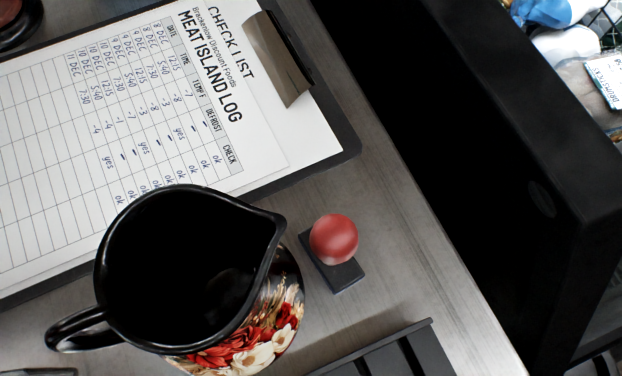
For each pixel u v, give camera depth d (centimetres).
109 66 39.9
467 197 44.3
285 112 37.9
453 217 49.1
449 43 37.0
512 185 36.4
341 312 32.0
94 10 43.1
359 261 33.4
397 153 36.8
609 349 54.4
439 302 32.1
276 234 18.8
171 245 22.9
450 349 30.9
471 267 49.7
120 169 36.0
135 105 38.2
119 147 36.7
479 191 41.7
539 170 32.5
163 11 42.2
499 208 39.6
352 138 37.0
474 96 36.5
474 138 39.0
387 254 33.5
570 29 74.4
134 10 42.6
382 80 52.8
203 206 20.5
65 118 37.9
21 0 41.3
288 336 26.4
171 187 19.7
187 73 39.4
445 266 33.1
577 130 33.1
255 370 26.1
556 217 32.7
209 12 42.1
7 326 32.0
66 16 42.9
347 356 27.1
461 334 31.3
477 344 31.0
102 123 37.6
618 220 31.7
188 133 37.1
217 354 23.7
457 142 42.0
